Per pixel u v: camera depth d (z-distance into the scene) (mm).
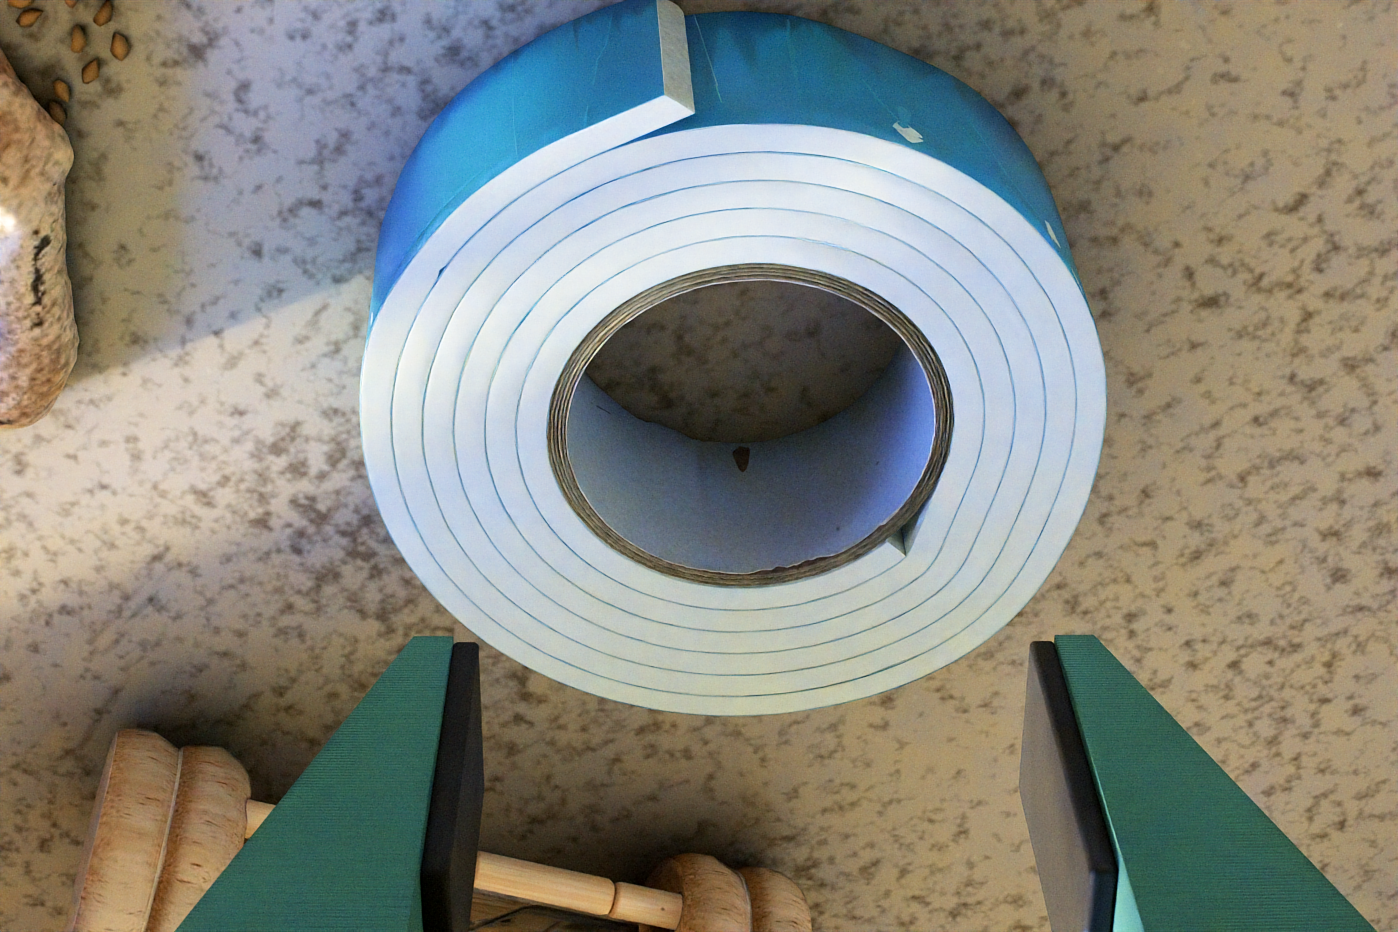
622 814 326
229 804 295
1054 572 304
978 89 263
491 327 249
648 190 240
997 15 257
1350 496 299
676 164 239
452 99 260
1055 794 184
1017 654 312
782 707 283
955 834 331
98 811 295
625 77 240
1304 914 161
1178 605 308
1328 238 276
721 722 317
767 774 323
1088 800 177
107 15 250
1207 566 304
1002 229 245
